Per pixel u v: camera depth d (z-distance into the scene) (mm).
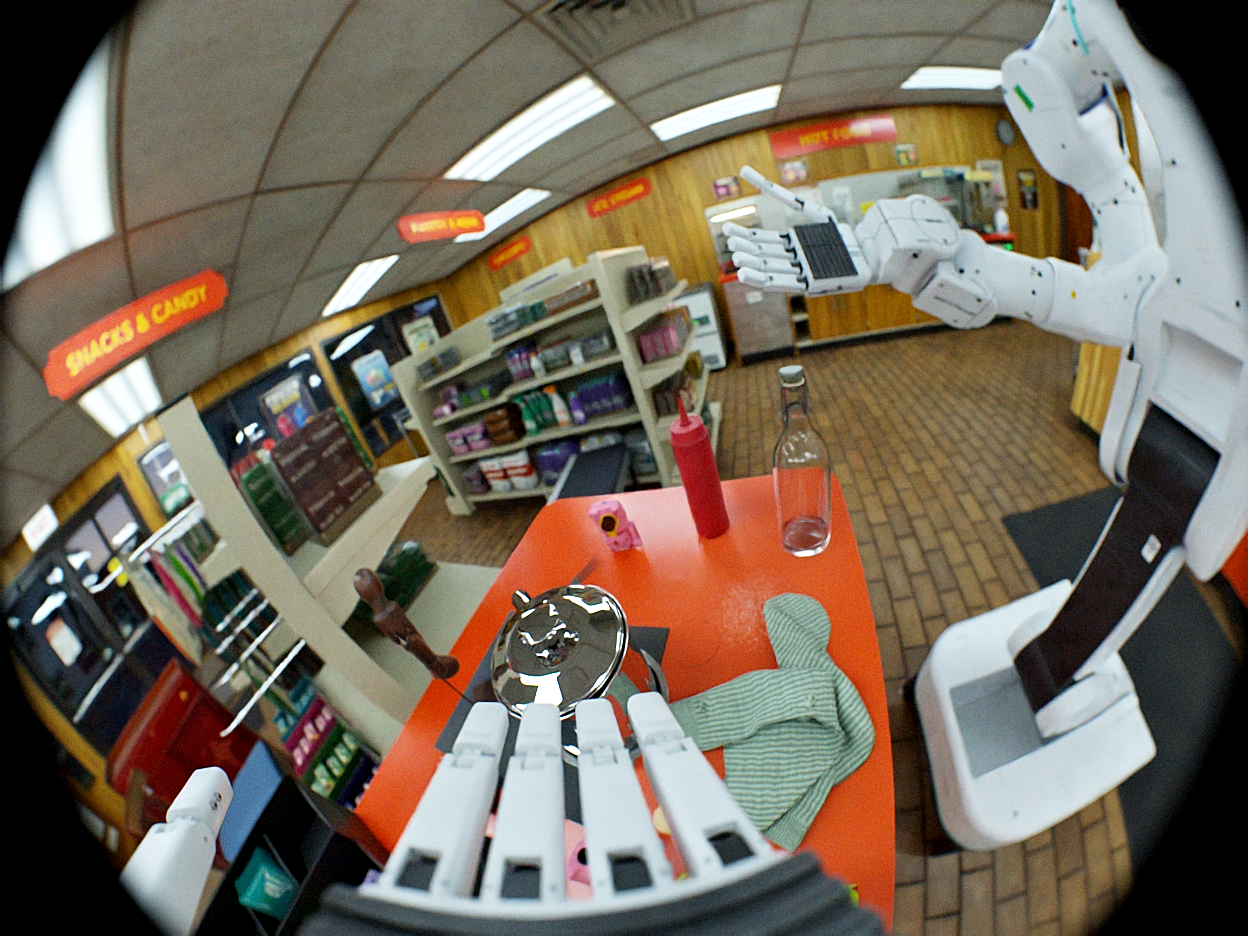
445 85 921
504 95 1198
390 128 993
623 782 64
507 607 517
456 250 3645
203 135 302
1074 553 638
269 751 632
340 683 740
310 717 573
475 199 2416
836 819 162
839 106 2221
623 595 468
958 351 2185
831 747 204
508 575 587
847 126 2394
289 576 294
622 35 1013
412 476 524
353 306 3223
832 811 169
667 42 1121
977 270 245
